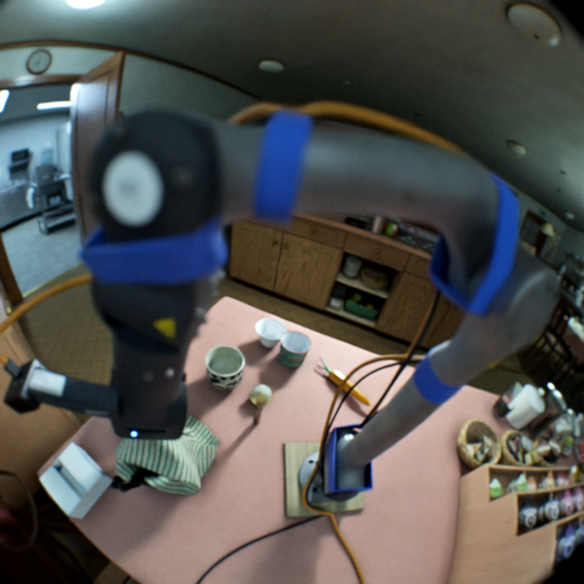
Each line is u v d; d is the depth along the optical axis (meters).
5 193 2.335
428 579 0.132
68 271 1.975
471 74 0.925
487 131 1.836
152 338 0.143
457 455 0.382
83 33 0.704
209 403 0.479
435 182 0.076
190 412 0.449
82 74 1.090
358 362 0.651
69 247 2.431
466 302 0.123
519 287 0.081
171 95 2.242
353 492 0.246
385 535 0.247
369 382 0.589
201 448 0.356
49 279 1.795
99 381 1.117
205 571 0.179
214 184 0.078
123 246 0.086
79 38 0.749
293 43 1.465
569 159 0.853
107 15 0.610
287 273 1.954
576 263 2.474
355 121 0.097
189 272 0.100
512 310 0.085
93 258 0.091
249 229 1.913
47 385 0.121
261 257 1.987
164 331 0.118
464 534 0.185
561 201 2.035
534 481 0.195
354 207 0.093
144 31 1.044
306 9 0.868
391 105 2.647
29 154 2.636
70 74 0.980
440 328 1.584
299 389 0.550
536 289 0.075
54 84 0.928
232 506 0.297
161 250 0.086
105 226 0.084
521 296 0.080
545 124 0.770
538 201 3.189
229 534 0.250
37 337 1.194
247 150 0.080
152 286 0.108
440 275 0.150
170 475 0.245
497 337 0.097
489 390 1.407
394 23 0.770
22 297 1.459
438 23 0.563
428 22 0.602
